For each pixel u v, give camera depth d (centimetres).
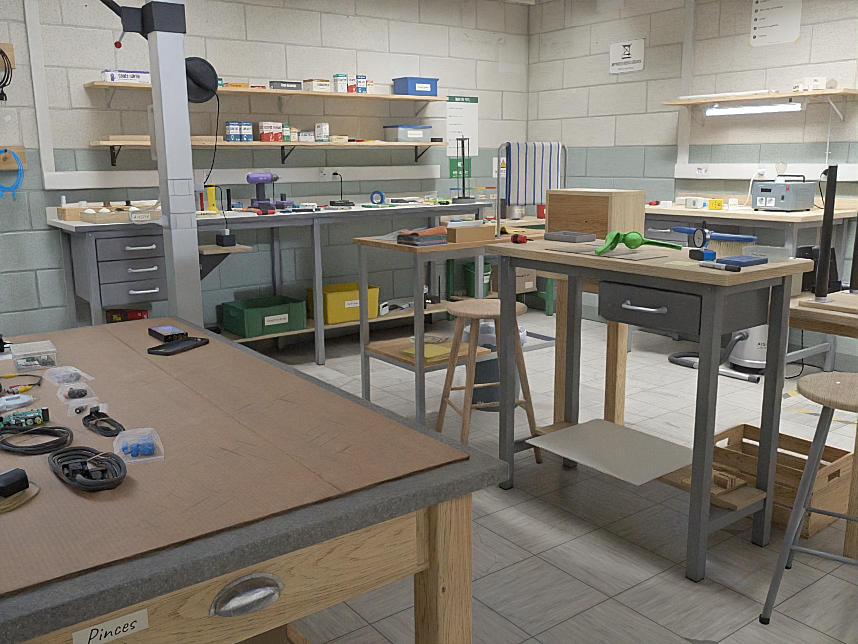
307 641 175.7
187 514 103.0
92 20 416.8
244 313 450.2
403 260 561.8
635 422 361.1
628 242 252.1
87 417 140.4
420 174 551.8
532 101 603.9
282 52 482.7
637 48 520.0
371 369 455.9
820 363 448.7
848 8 412.0
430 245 319.8
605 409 350.7
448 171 573.4
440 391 411.8
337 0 499.1
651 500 279.4
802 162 442.1
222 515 102.6
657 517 266.2
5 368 176.5
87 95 421.0
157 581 89.7
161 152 233.2
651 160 523.3
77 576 89.1
